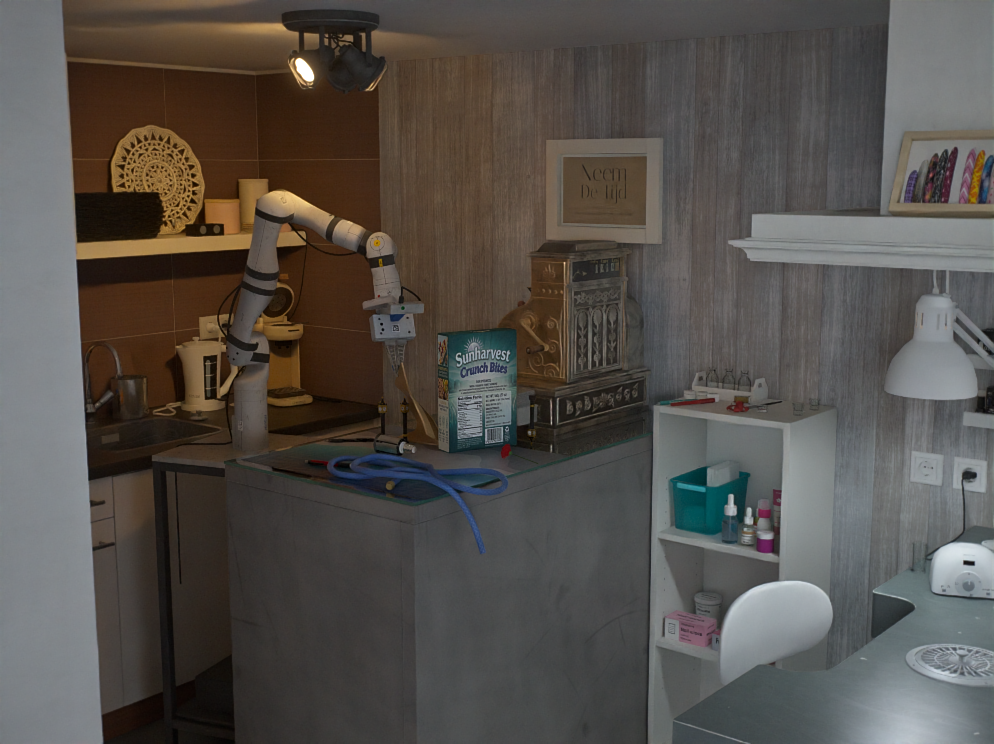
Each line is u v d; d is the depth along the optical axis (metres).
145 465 3.688
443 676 2.825
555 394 3.345
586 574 3.237
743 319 3.506
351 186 4.401
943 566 2.643
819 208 3.324
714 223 3.525
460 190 4.091
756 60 3.383
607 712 3.384
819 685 2.185
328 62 2.925
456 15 2.968
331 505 2.857
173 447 3.803
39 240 1.938
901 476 3.275
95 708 2.103
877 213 2.197
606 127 3.709
